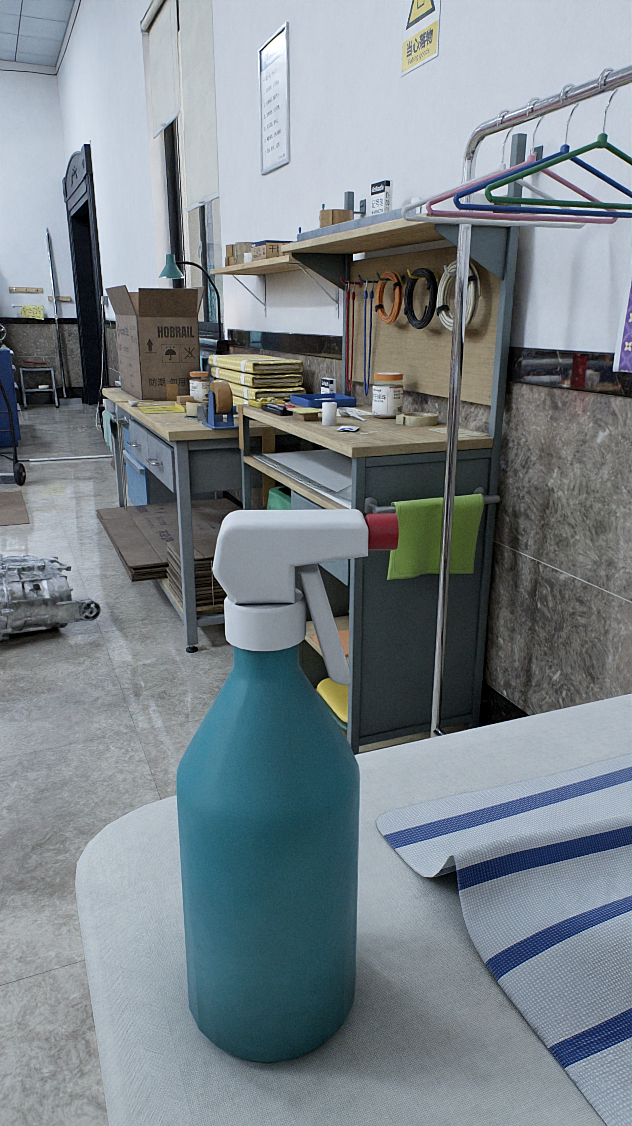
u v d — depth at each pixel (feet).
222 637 9.503
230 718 1.004
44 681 8.363
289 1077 1.087
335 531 0.943
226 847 0.988
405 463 5.822
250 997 1.056
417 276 6.549
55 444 23.374
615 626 5.242
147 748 7.079
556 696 5.919
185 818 1.029
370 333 7.748
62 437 24.689
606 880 1.391
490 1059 1.114
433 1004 1.200
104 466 20.075
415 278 6.651
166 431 8.186
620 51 4.749
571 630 5.666
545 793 1.710
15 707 7.814
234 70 11.250
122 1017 1.184
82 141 26.198
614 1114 1.038
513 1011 1.189
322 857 1.011
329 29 8.307
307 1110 1.043
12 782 6.572
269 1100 1.056
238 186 11.697
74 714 7.677
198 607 9.209
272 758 0.982
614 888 1.370
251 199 11.226
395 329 7.388
